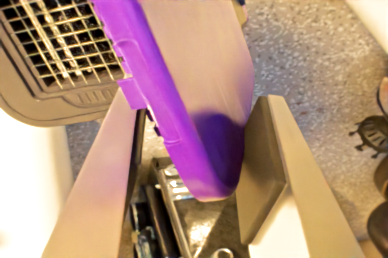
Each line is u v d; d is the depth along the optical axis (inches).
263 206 4.06
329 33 15.03
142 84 3.49
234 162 4.47
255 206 4.24
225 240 15.91
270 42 14.81
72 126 15.91
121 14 3.17
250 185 4.49
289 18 14.20
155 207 16.61
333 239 3.41
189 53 3.94
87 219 3.14
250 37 14.47
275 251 3.84
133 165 3.72
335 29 14.95
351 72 16.74
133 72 3.44
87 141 16.67
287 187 3.86
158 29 3.42
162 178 17.40
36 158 11.62
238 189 4.84
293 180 3.84
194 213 16.49
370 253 29.00
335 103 17.95
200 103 3.93
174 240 16.18
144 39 3.27
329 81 16.87
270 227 4.04
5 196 10.57
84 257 2.91
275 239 3.89
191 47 4.03
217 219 16.42
